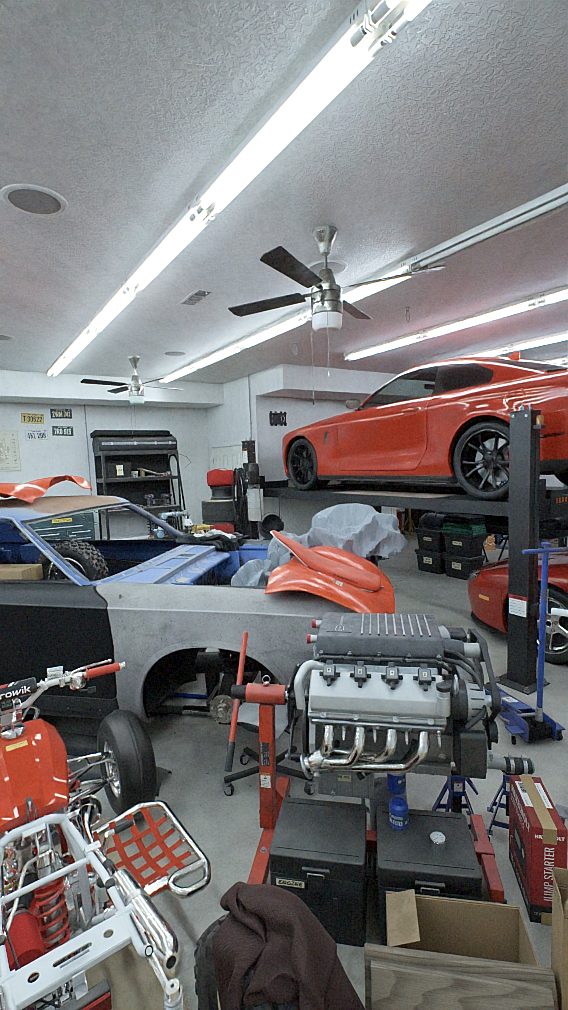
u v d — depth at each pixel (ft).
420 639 6.030
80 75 5.336
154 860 6.184
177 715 11.380
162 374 23.195
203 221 8.195
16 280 11.041
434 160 7.110
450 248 9.756
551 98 5.944
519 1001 4.491
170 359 19.944
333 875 5.793
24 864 4.992
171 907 6.454
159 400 24.600
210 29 4.828
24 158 6.724
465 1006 4.540
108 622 8.600
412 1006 4.601
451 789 7.542
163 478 25.616
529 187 7.931
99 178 7.253
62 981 3.373
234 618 8.160
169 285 11.693
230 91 5.645
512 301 13.907
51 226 8.638
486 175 7.543
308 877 5.825
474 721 5.523
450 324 15.690
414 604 19.200
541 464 12.520
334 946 4.322
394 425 16.594
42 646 8.891
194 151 6.706
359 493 18.432
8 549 16.020
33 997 3.266
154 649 8.413
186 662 9.947
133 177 7.259
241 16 4.699
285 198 7.995
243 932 4.320
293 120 5.980
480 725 5.675
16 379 21.104
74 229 8.777
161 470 27.181
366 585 9.145
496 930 5.437
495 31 4.970
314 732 6.202
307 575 8.320
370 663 6.134
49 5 4.517
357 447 18.351
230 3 4.562
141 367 21.357
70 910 5.038
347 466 18.856
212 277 11.287
